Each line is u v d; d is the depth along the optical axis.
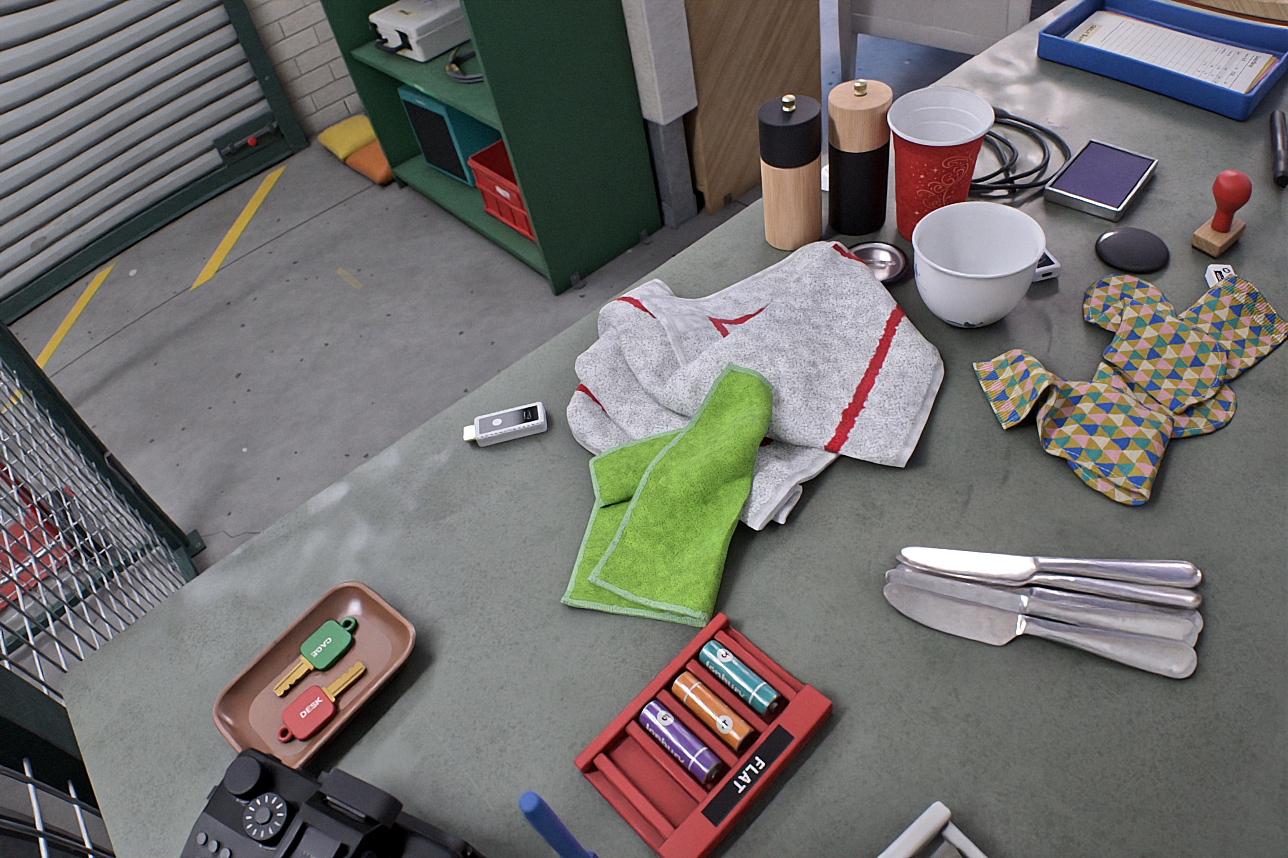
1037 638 0.449
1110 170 0.707
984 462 0.534
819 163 0.668
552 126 1.936
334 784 0.354
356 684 0.489
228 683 0.489
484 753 0.454
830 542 0.510
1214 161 0.716
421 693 0.484
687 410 0.575
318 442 1.963
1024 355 0.566
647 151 2.171
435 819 0.433
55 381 2.331
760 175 2.410
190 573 1.657
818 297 0.628
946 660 0.449
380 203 2.691
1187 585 0.446
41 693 0.633
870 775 0.415
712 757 0.416
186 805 0.454
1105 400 0.531
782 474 0.529
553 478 0.581
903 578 0.473
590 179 2.089
